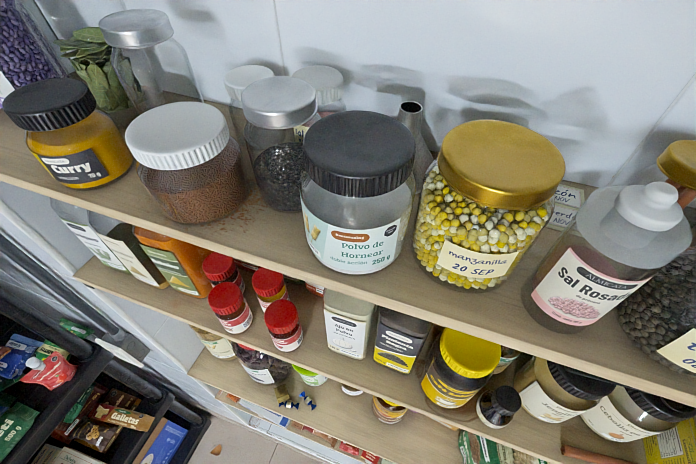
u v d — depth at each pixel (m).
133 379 1.046
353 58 0.330
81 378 0.854
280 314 0.427
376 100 0.354
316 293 0.530
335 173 0.195
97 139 0.301
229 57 0.376
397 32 0.299
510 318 0.246
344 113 0.235
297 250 0.283
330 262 0.257
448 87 0.319
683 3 0.226
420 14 0.283
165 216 0.304
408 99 0.341
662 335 0.208
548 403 0.384
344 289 0.267
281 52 0.352
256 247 0.284
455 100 0.326
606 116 0.291
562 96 0.292
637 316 0.220
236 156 0.291
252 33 0.346
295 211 0.311
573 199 0.324
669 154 0.249
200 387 1.085
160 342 0.800
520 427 0.422
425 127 0.357
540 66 0.281
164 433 1.355
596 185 0.340
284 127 0.243
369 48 0.317
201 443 1.551
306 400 0.889
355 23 0.306
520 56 0.281
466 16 0.273
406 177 0.214
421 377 0.442
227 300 0.438
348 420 0.873
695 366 0.200
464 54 0.294
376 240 0.231
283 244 0.287
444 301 0.254
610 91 0.277
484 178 0.193
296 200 0.295
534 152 0.209
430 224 0.236
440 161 0.214
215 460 1.511
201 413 1.631
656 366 0.225
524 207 0.193
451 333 0.358
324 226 0.226
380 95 0.348
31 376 0.765
